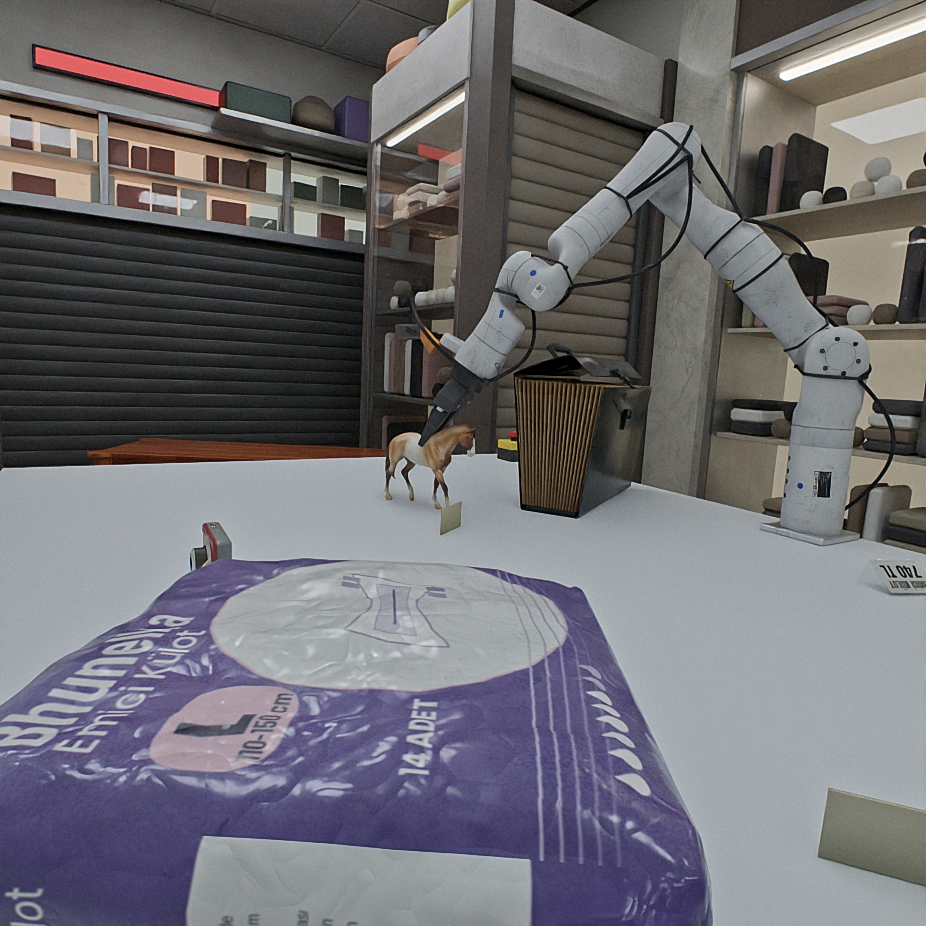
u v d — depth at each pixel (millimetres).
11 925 176
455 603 331
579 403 1069
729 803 367
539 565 806
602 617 643
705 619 651
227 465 1420
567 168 2413
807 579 803
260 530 900
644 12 2718
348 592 349
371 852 179
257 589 351
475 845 179
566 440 1086
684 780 386
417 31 3328
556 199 2400
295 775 194
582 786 192
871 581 807
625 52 2421
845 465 989
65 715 225
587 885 172
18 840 176
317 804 186
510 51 2135
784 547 956
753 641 601
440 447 1054
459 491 1261
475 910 170
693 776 391
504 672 260
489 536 933
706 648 580
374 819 184
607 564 825
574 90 2298
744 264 994
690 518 1124
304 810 184
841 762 412
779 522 1080
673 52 2596
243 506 1039
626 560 847
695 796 372
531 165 2319
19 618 565
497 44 2105
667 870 176
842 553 938
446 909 170
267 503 1070
